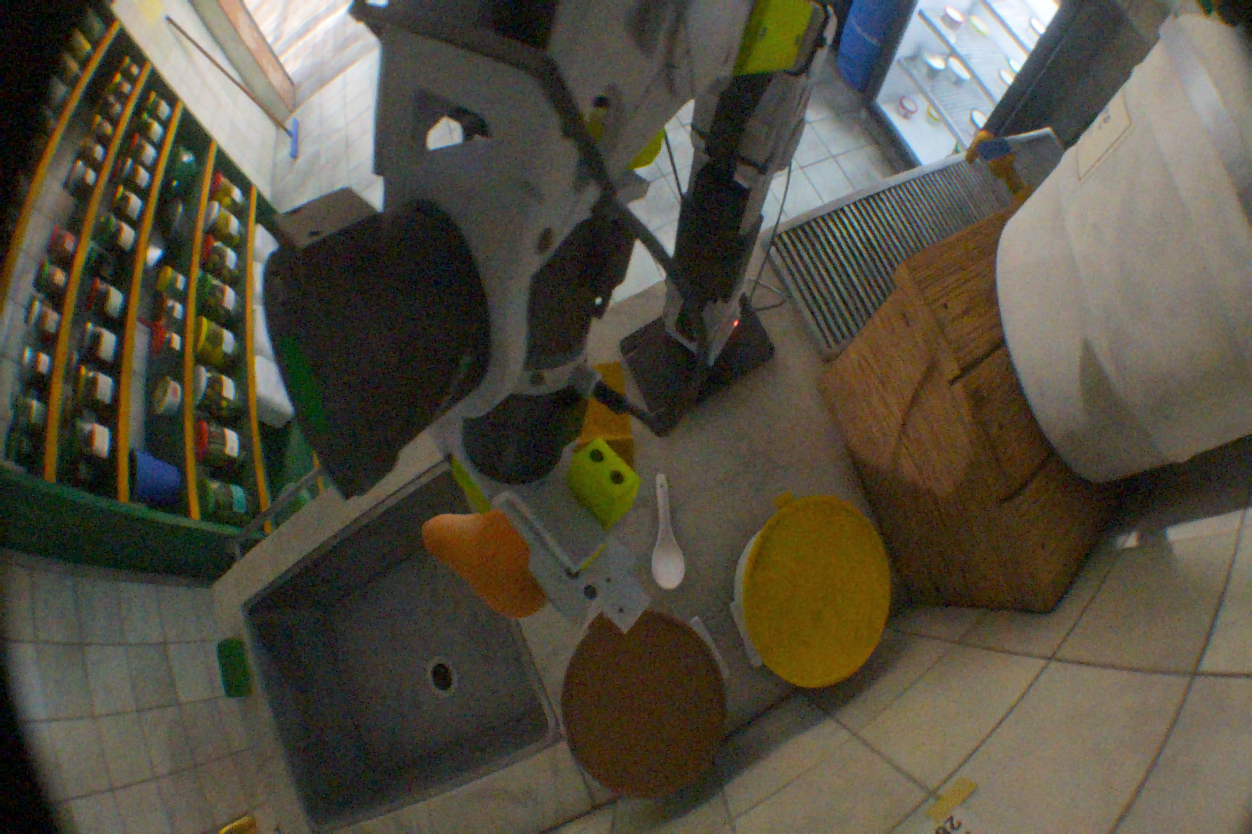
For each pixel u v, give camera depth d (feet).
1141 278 0.585
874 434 1.810
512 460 0.664
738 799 1.338
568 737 1.454
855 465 2.073
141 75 1.596
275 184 5.879
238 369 3.570
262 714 1.782
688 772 1.441
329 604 2.625
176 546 2.249
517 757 1.837
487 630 2.708
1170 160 0.411
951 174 2.398
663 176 5.709
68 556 1.175
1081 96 3.215
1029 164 2.493
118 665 1.483
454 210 0.352
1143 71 0.446
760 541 1.590
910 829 0.757
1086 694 0.652
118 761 1.138
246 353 3.604
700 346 0.471
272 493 4.433
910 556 1.832
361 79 6.321
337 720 2.337
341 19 6.927
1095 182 0.678
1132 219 0.571
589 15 0.227
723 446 2.109
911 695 1.263
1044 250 0.916
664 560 1.983
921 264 1.211
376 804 1.812
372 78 6.302
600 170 0.346
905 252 2.320
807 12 0.576
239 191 3.828
